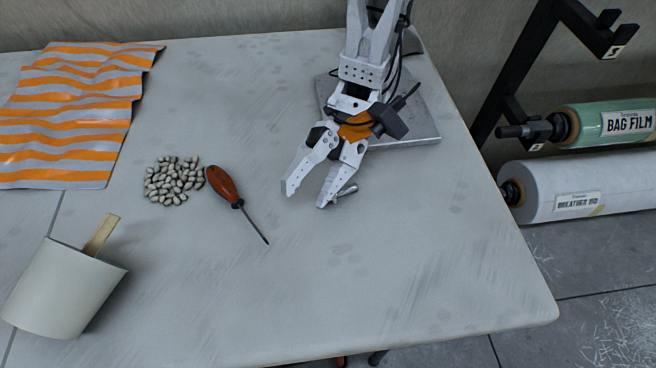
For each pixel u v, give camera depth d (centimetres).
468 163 48.8
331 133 37.5
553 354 100.7
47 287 30.2
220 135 51.5
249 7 67.4
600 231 124.7
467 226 42.9
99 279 32.6
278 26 71.6
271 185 46.3
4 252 40.2
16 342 34.5
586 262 117.7
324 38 66.6
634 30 50.1
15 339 34.7
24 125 50.3
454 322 36.2
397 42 36.9
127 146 50.1
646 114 68.8
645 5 78.4
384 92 44.9
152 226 42.5
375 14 39.1
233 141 50.8
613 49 52.7
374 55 36.2
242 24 70.1
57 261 30.9
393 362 99.3
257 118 53.7
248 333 35.4
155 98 56.2
